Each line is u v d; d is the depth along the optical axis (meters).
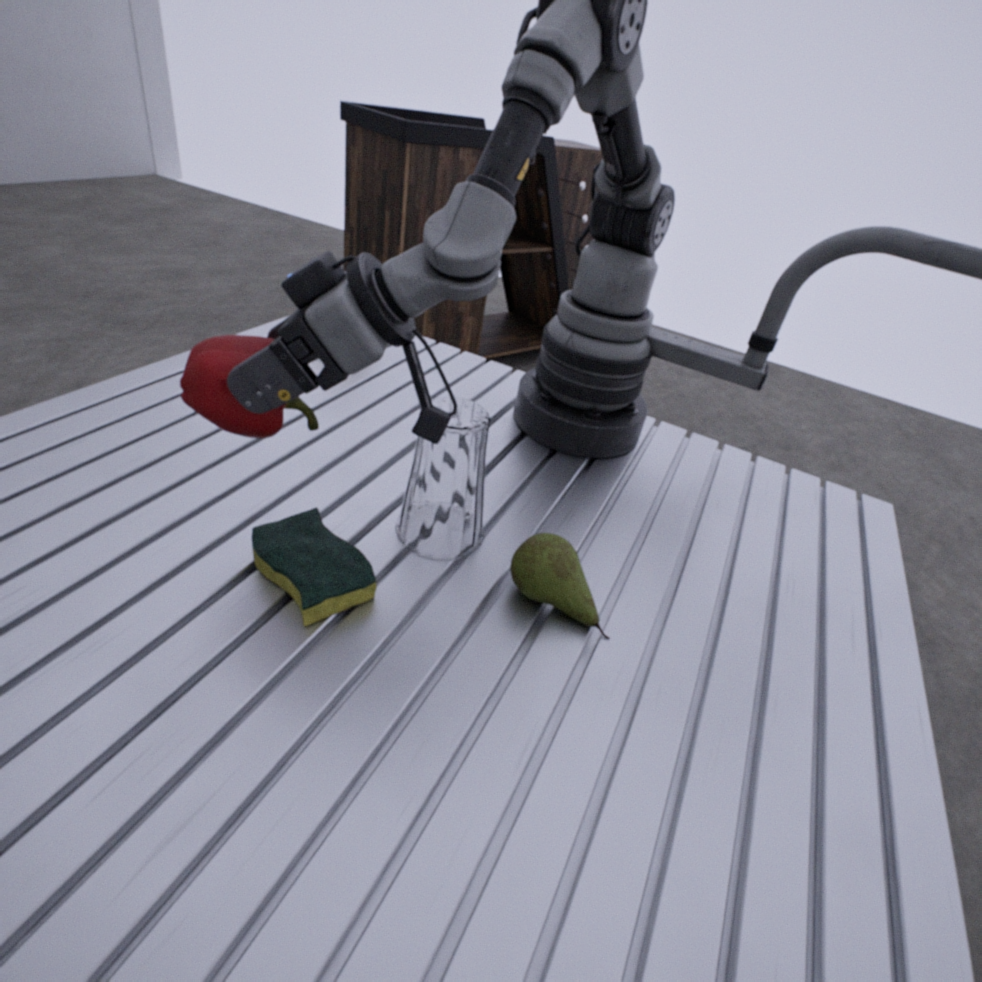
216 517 0.552
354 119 1.976
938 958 0.343
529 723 0.429
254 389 0.417
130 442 0.629
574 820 0.376
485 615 0.508
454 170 1.979
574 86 0.404
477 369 0.934
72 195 4.009
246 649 0.441
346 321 0.387
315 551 0.500
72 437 0.617
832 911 0.355
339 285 0.399
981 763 1.370
